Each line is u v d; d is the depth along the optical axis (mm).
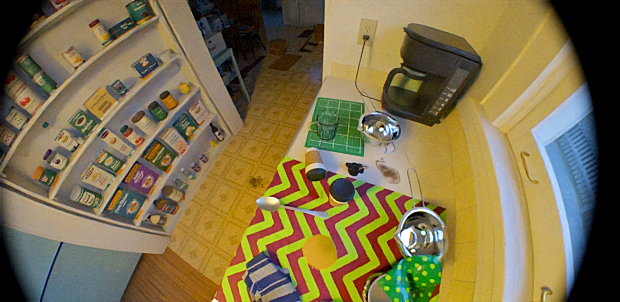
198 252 1244
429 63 393
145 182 1031
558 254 104
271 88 2290
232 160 1698
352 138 582
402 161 520
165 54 853
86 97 570
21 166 306
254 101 2169
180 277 1136
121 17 562
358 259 388
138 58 773
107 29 527
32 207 325
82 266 637
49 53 312
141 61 732
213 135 1719
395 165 515
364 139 531
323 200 479
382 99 640
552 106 158
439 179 472
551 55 122
